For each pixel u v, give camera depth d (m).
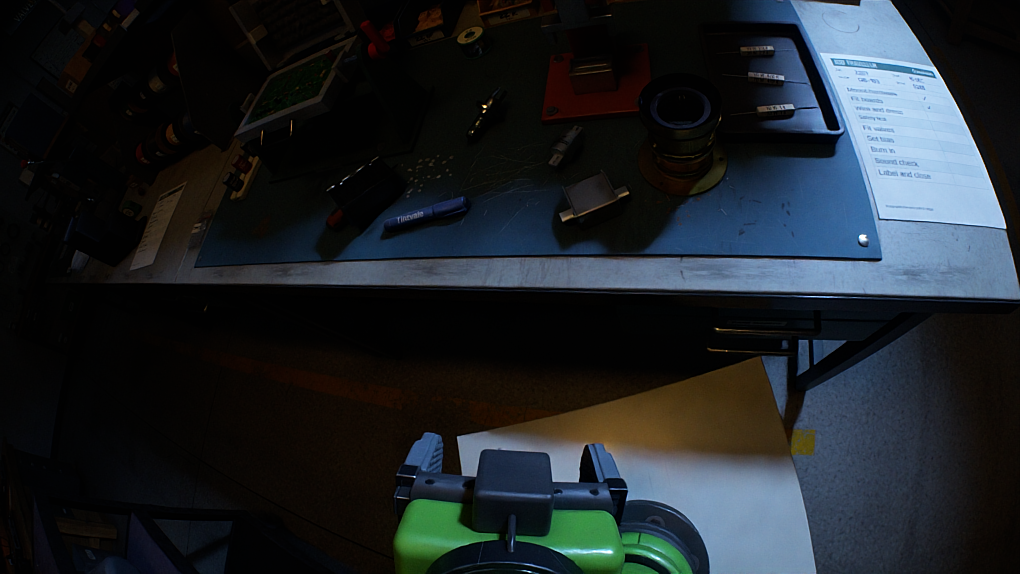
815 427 0.959
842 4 0.427
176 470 1.933
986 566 0.465
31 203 2.843
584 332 1.351
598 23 0.418
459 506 0.170
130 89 0.995
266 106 0.631
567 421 0.563
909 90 0.345
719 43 0.480
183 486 1.863
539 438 0.569
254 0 0.580
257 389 1.860
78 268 1.360
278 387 1.804
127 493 2.106
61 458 2.960
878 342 0.549
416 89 0.637
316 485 1.527
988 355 0.726
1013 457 0.553
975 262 0.259
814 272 0.346
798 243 0.359
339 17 0.587
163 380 2.290
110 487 2.242
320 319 1.205
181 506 1.819
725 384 0.497
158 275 0.896
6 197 2.503
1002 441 0.604
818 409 0.973
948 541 0.606
